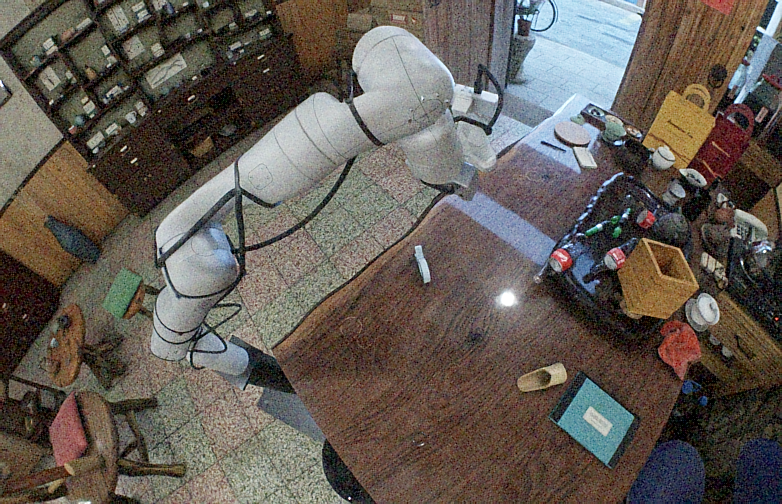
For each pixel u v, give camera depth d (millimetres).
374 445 532
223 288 306
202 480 1063
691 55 869
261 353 801
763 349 491
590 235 682
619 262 583
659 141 841
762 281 500
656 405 465
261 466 1112
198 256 271
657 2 841
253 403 1289
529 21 2140
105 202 2077
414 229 815
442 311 676
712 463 561
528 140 974
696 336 519
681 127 726
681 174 792
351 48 2183
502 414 533
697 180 748
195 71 2095
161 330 388
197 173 2462
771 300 483
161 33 1610
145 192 2113
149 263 1913
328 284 1619
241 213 246
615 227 684
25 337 1501
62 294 1908
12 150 1079
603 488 402
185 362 1438
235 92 2245
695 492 455
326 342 668
